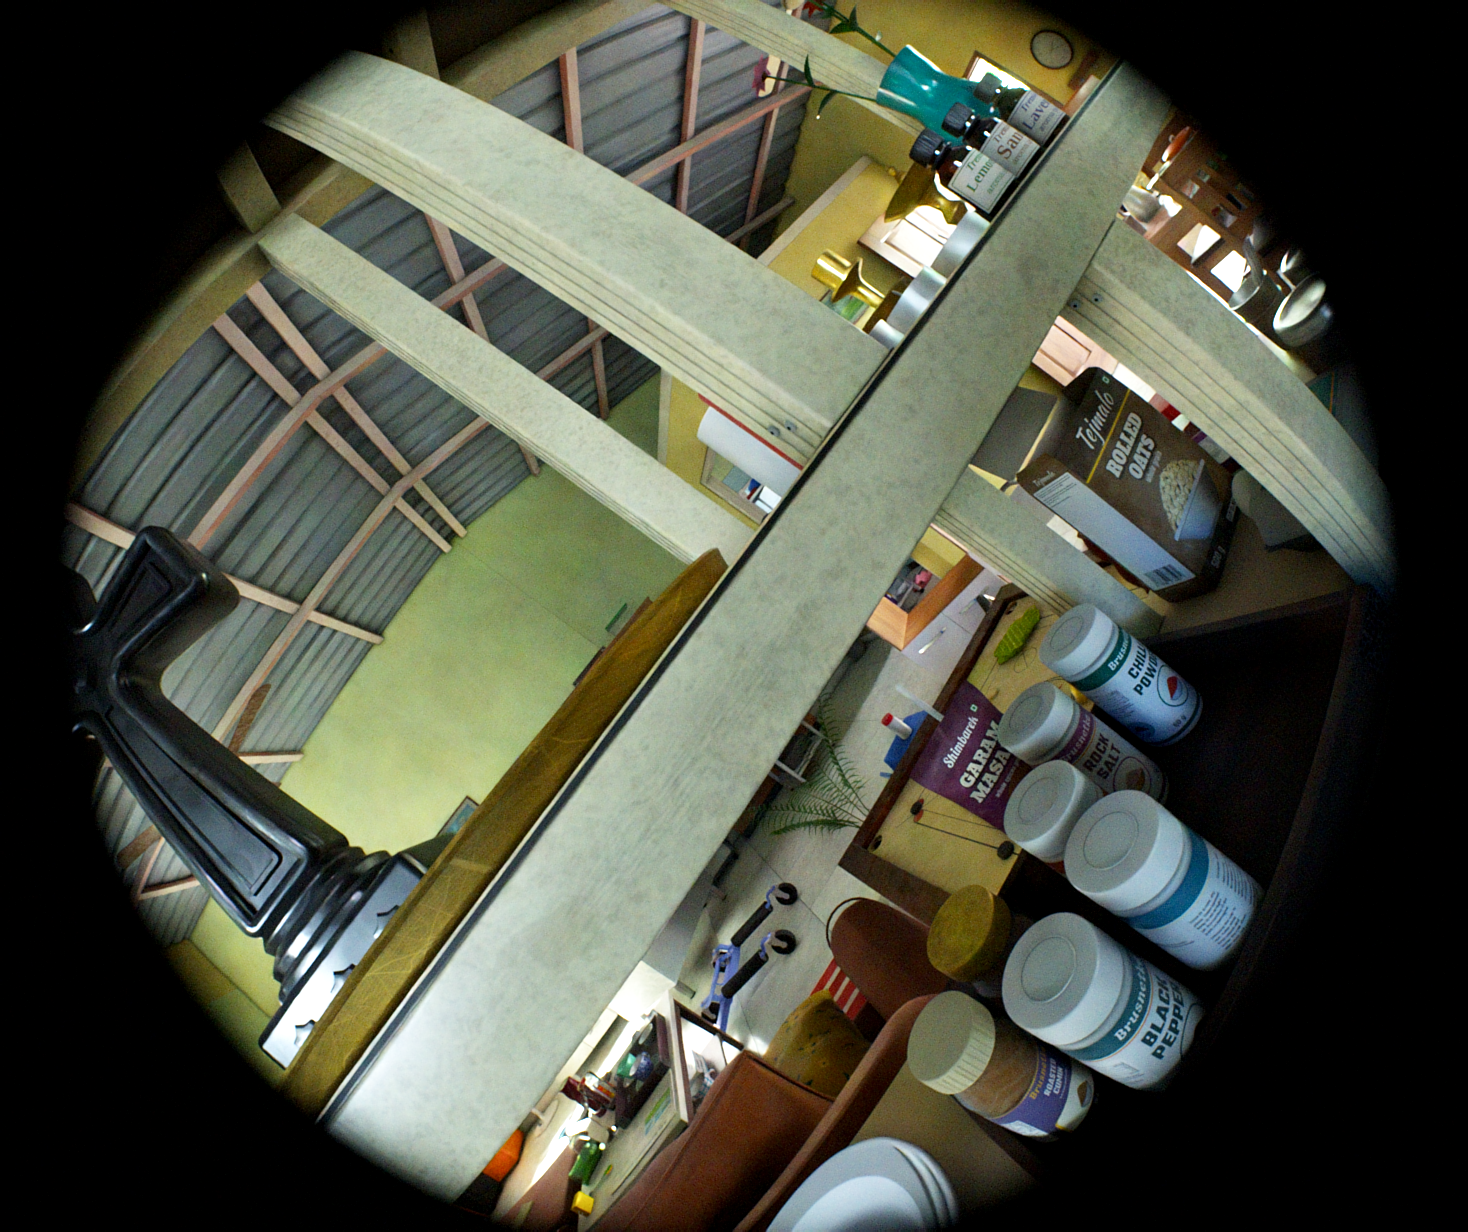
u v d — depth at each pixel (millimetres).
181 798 271
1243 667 397
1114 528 507
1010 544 527
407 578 5001
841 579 217
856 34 3536
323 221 549
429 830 4775
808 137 4472
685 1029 3176
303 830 281
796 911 3019
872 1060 585
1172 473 508
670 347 251
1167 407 547
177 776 274
